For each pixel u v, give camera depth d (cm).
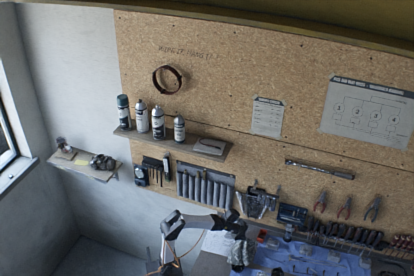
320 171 169.9
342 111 152.2
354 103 148.0
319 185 180.2
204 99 174.7
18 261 234.7
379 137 152.6
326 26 43.0
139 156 215.3
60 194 272.4
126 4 48.3
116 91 196.6
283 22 43.3
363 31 42.6
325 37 41.4
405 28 40.4
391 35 41.6
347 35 40.8
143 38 166.4
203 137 187.2
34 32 192.9
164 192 226.7
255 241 191.2
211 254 199.9
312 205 189.7
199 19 151.6
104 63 188.0
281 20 43.9
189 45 160.3
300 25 42.7
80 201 278.8
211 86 169.0
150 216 254.3
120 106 180.8
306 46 141.7
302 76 149.9
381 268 191.1
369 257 197.8
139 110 179.8
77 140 234.4
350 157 164.8
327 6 42.6
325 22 43.8
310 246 201.1
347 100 148.4
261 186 194.6
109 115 209.5
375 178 165.7
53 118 230.7
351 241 192.3
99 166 222.0
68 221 290.1
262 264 194.3
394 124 146.4
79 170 221.2
